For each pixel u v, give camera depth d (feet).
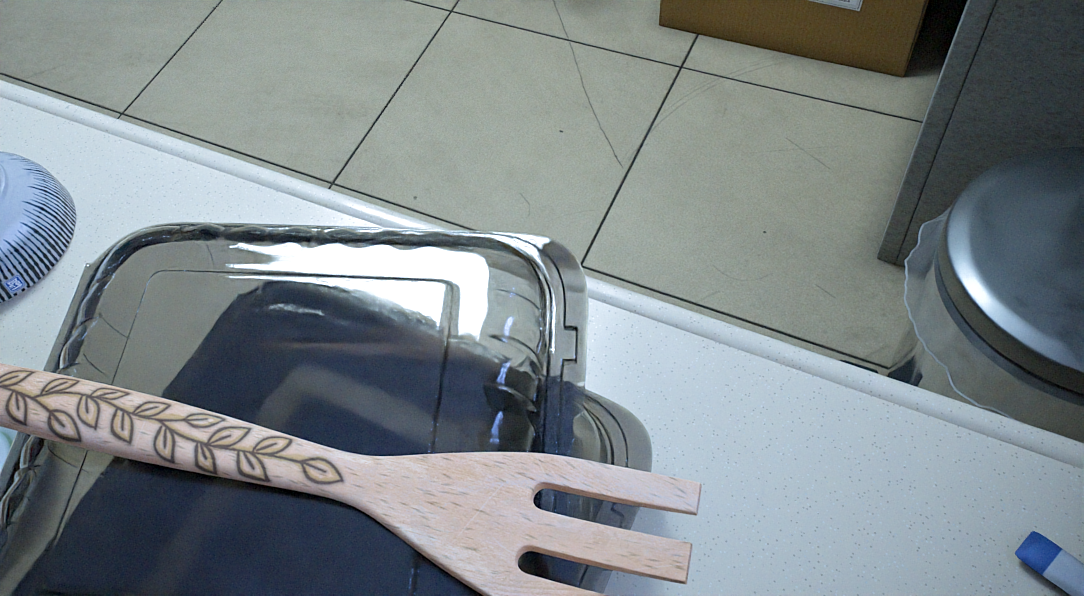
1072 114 4.096
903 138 5.613
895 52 5.758
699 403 1.714
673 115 5.912
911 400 1.670
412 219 2.010
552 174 5.759
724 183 5.576
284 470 1.220
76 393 1.289
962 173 4.538
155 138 2.227
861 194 5.427
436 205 5.728
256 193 2.110
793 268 5.206
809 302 5.081
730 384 1.728
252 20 6.864
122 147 2.235
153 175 2.175
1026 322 3.283
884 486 1.602
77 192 2.171
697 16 6.170
